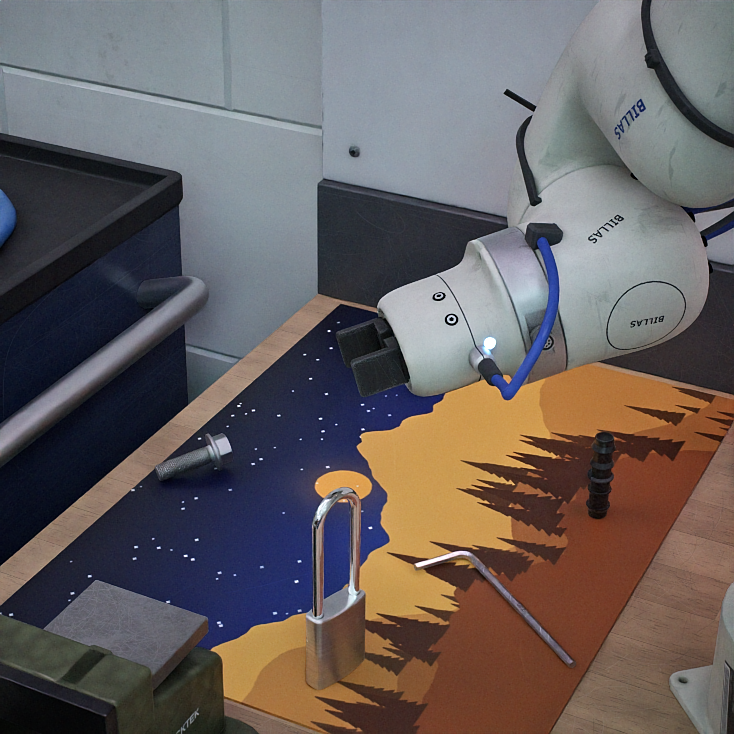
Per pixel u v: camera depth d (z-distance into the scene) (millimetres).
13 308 1197
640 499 1105
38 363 1253
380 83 1258
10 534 1273
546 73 1191
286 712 918
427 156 1267
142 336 1248
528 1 1173
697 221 1189
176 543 1055
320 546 889
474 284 805
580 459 1147
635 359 1254
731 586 903
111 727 725
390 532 1069
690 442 1169
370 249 1320
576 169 837
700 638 982
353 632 934
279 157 1444
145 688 745
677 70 733
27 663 748
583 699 933
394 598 1008
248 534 1065
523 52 1192
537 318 792
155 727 807
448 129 1249
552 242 798
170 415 1458
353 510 903
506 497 1105
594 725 915
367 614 995
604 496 1075
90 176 1404
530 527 1076
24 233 1304
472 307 796
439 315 796
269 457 1145
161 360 1421
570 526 1077
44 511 1309
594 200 817
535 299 790
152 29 1445
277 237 1484
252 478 1121
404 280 1319
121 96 1493
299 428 1178
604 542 1062
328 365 1258
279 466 1135
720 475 1136
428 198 1284
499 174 1246
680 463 1145
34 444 1274
